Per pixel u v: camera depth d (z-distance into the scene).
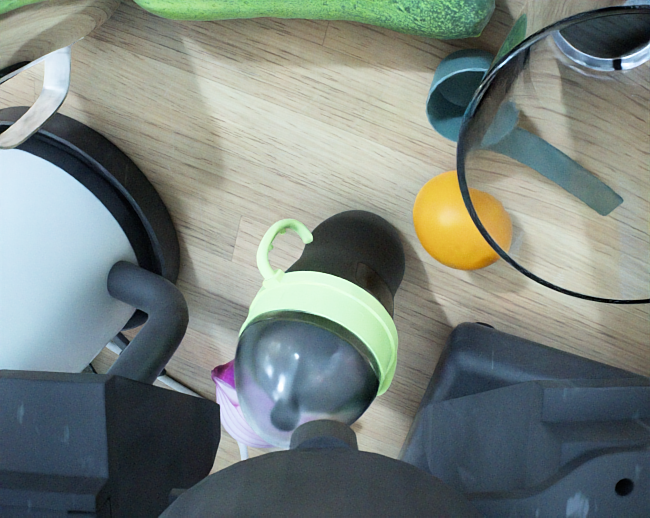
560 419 0.113
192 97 0.373
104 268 0.395
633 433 0.106
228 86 0.362
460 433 0.154
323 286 0.314
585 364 0.388
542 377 0.378
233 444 0.593
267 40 0.338
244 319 0.479
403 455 0.462
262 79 0.353
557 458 0.104
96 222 0.393
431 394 0.411
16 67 0.276
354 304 0.312
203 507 0.078
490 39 0.304
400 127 0.348
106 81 0.383
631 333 0.386
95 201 0.397
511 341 0.393
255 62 0.348
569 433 0.107
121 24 0.355
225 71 0.356
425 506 0.077
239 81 0.358
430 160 0.355
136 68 0.371
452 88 0.320
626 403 0.113
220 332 0.496
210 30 0.343
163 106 0.383
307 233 0.354
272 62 0.345
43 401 0.112
